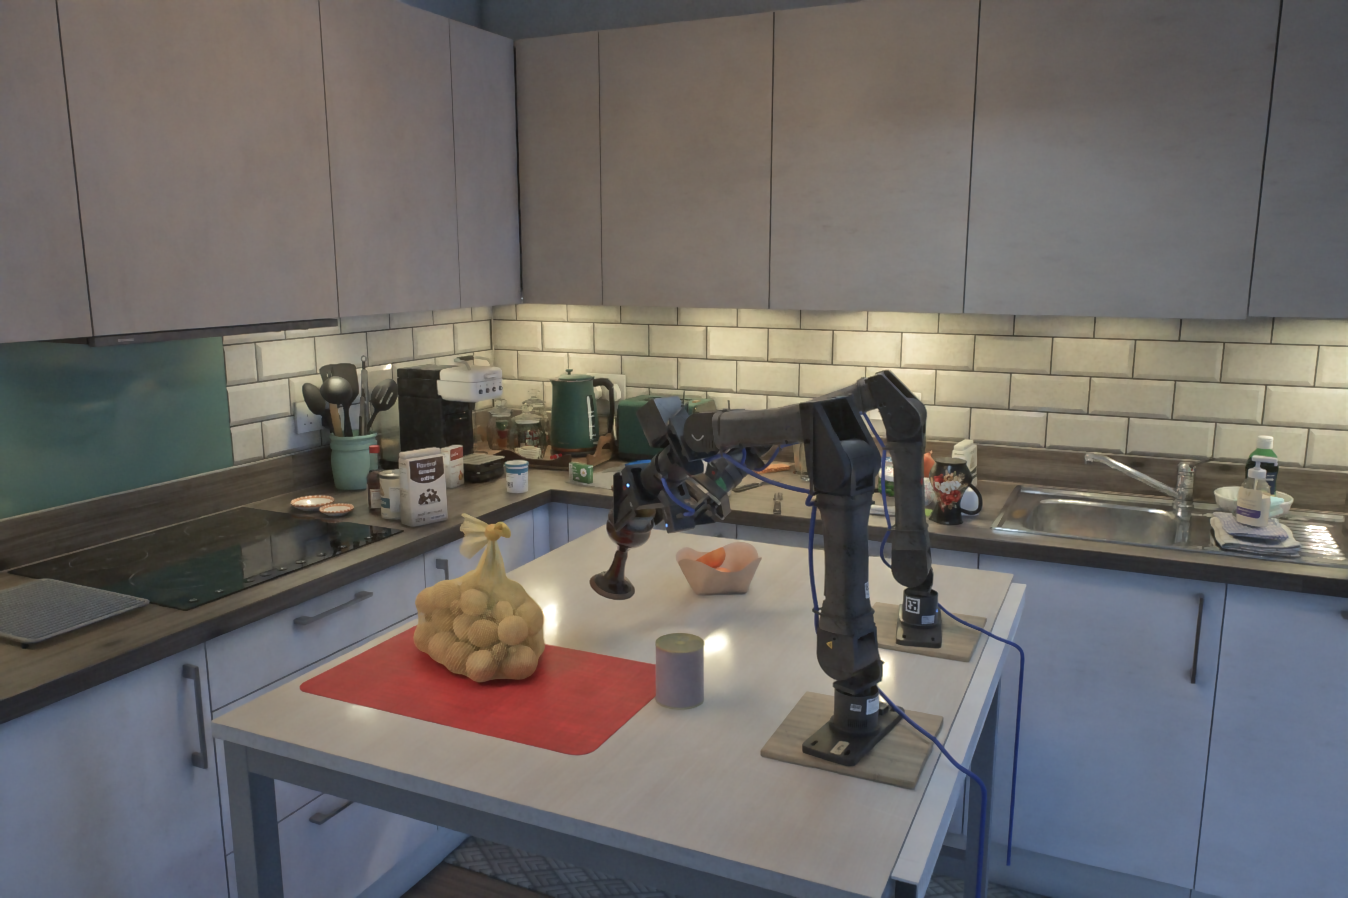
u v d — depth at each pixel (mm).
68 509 2152
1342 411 2456
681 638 1527
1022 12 2264
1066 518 2643
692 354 3184
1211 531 2363
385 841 2286
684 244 2718
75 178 1732
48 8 1664
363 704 1505
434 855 2565
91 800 1619
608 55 2718
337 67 2246
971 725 1444
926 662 1661
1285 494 2453
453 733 1416
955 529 2346
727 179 2633
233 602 1857
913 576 1749
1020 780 2356
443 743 1387
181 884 1790
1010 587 2045
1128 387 2653
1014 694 2327
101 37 1749
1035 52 2267
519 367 3478
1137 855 2269
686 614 1884
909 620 1767
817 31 2467
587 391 3121
